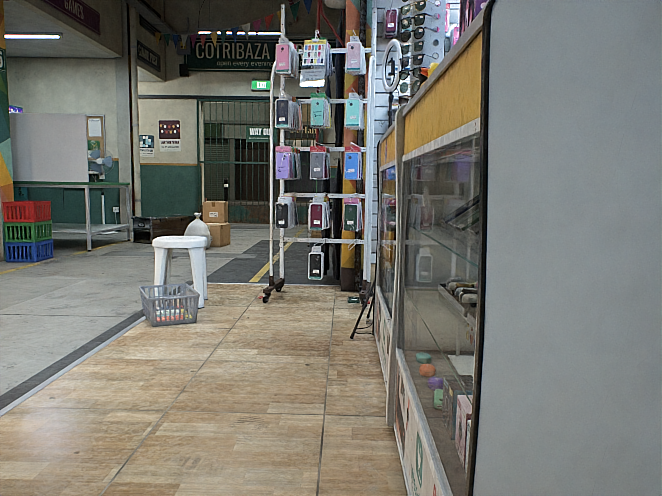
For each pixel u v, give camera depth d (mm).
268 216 10839
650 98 661
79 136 6204
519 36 656
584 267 688
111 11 8130
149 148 10785
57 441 1733
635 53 655
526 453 720
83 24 7221
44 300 3756
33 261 5467
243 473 1560
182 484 1498
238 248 6934
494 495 728
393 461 1642
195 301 3196
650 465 718
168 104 10674
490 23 653
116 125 8769
